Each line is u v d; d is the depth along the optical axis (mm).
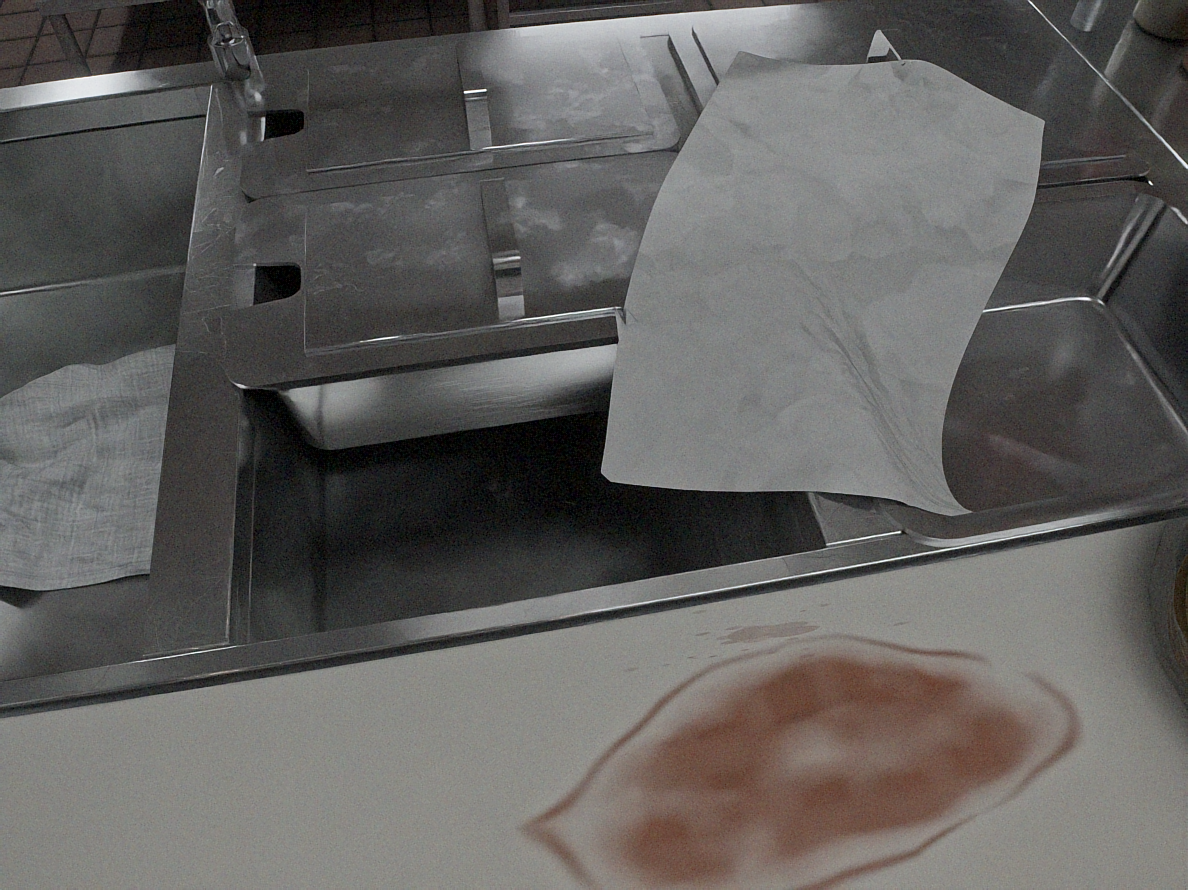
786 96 695
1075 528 480
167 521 478
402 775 401
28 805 389
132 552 679
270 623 518
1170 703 421
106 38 2458
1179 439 633
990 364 674
